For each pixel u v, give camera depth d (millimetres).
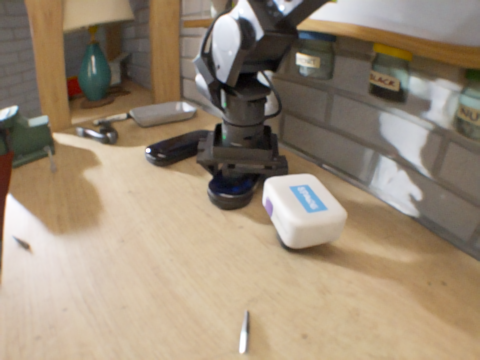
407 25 237
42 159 532
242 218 385
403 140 382
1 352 179
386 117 396
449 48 180
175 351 212
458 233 327
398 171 406
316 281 289
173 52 816
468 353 187
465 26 191
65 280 268
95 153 555
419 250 319
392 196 430
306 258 320
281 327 239
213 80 319
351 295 268
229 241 345
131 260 308
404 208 417
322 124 518
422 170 370
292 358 207
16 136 493
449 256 301
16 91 1367
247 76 355
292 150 602
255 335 231
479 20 182
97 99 918
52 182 450
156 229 359
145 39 1083
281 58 313
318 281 289
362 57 394
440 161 337
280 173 402
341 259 317
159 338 223
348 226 371
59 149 576
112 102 950
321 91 488
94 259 303
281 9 229
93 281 274
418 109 342
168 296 268
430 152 346
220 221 378
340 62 430
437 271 281
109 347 205
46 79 611
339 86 451
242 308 259
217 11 512
